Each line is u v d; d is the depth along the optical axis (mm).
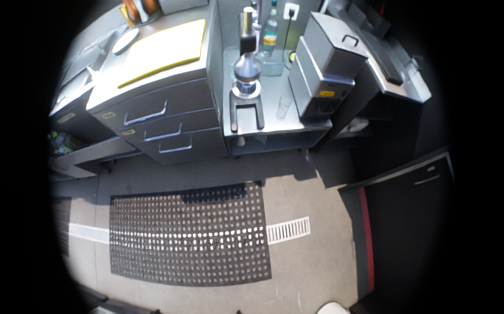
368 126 800
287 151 1062
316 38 401
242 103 645
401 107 524
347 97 566
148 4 361
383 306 532
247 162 1022
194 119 476
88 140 516
